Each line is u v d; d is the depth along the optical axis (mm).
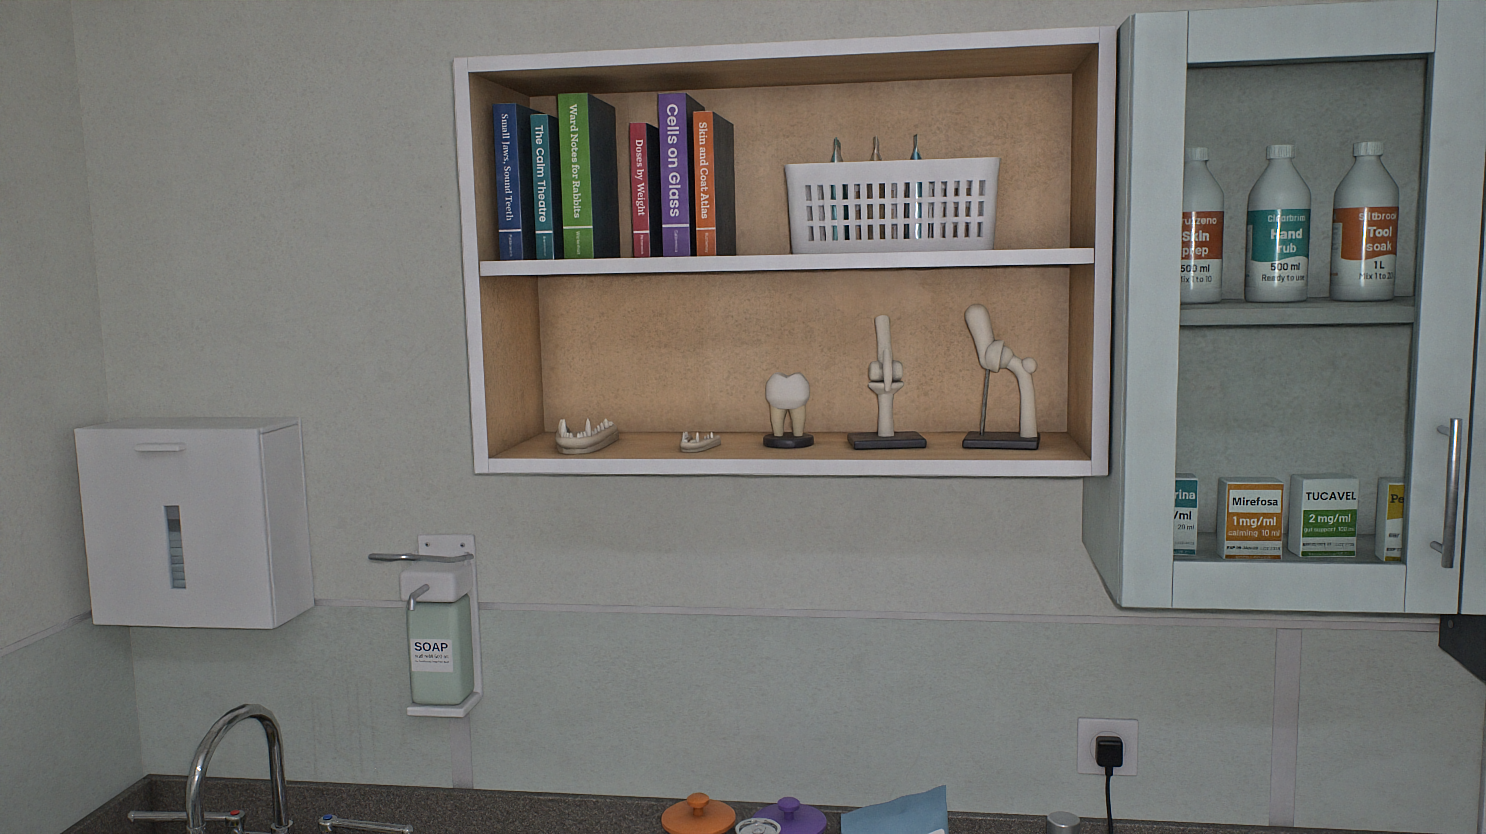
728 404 1691
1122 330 1318
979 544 1673
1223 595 1318
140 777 1913
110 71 1766
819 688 1735
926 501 1676
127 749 1882
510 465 1504
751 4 1618
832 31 1607
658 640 1762
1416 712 1616
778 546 1716
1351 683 1624
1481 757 1612
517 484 1761
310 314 1773
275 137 1743
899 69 1497
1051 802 1708
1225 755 1662
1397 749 1627
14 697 1647
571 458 1494
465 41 1682
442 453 1772
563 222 1512
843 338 1654
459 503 1779
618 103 1655
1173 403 1298
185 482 1701
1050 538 1658
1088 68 1416
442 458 1773
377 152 1723
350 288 1758
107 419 1839
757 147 1636
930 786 1731
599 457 1497
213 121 1753
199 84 1749
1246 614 1633
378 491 1795
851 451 1500
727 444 1579
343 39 1708
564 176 1504
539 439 1660
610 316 1699
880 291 1638
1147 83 1257
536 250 1519
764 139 1633
